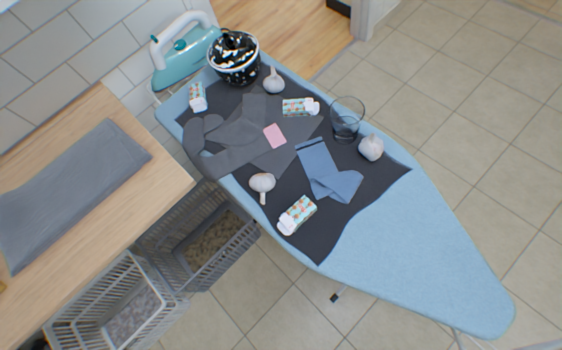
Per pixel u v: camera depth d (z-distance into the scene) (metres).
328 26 2.125
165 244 1.657
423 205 0.657
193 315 1.485
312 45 2.077
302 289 1.456
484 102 1.704
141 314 1.501
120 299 1.566
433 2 2.064
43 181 0.793
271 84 0.800
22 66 0.787
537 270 1.337
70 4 0.777
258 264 1.536
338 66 1.968
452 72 1.816
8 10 0.703
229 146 0.790
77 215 0.737
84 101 0.922
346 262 0.634
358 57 1.973
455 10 2.005
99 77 0.942
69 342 1.525
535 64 1.751
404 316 1.345
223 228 1.615
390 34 2.009
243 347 1.394
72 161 0.803
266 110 0.813
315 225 0.674
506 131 1.616
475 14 1.966
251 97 0.828
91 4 0.809
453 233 0.624
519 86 1.710
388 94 1.823
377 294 0.603
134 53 0.973
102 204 0.762
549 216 1.417
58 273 0.705
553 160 1.517
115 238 0.719
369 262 0.627
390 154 0.716
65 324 1.565
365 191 0.688
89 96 0.925
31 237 0.730
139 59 0.997
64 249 0.728
